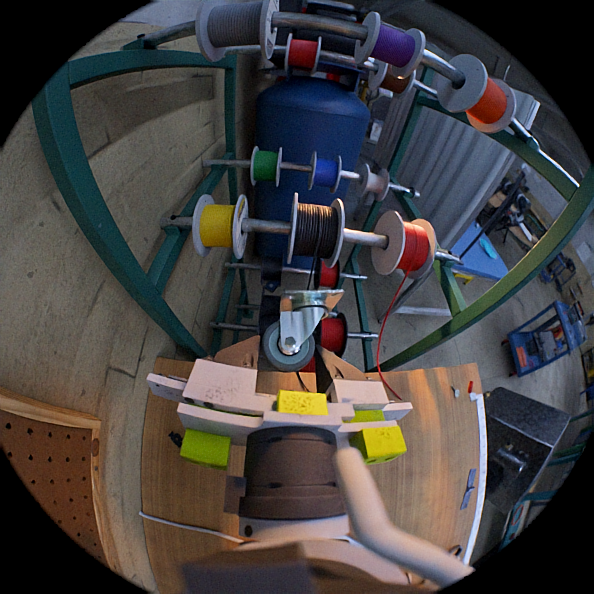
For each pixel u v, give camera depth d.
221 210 0.272
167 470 0.224
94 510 0.064
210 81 0.298
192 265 0.490
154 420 0.266
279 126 0.603
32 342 0.080
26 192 0.052
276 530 0.050
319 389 0.167
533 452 0.304
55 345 0.110
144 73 0.117
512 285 0.177
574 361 1.463
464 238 1.032
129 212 0.220
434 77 0.513
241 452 0.266
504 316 1.714
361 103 0.559
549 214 2.934
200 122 0.344
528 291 2.162
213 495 0.216
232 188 0.605
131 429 0.223
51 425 0.069
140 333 0.281
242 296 1.077
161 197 0.294
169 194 0.319
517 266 0.167
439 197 0.793
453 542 0.129
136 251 0.255
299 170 0.440
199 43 0.069
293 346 0.177
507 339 1.427
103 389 0.180
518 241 3.324
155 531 0.143
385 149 1.264
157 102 0.181
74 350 0.138
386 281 1.698
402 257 0.293
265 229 0.297
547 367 1.363
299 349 0.187
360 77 0.466
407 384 0.354
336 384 0.138
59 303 0.119
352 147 0.685
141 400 0.268
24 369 0.064
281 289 1.525
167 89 0.184
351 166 0.786
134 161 0.195
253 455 0.089
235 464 0.253
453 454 0.269
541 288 2.404
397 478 0.252
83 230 0.119
